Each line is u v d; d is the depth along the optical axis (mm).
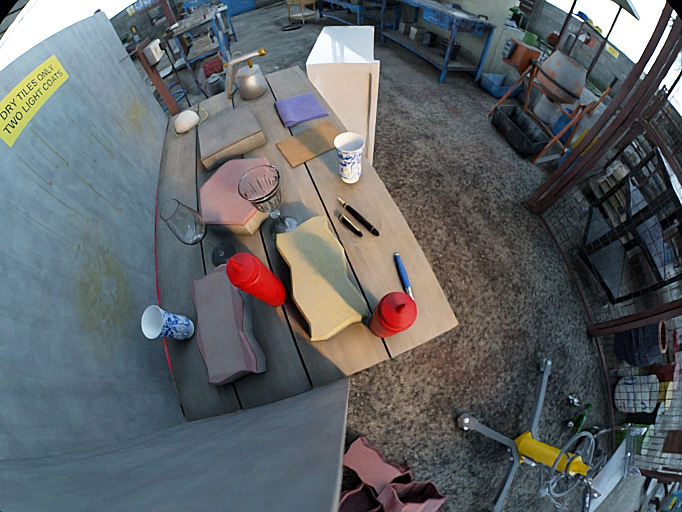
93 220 317
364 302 419
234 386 434
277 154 623
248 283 329
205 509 55
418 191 1502
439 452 980
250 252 524
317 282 432
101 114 329
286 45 2558
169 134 725
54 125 172
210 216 494
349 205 539
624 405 728
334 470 81
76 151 256
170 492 68
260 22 3434
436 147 1642
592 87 2836
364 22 2933
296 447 126
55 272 198
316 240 460
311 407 252
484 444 965
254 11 4275
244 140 592
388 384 1132
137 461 119
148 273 487
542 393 942
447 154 1616
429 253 1356
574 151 860
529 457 781
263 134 659
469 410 1048
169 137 717
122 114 429
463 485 883
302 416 217
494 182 1523
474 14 1404
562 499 657
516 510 730
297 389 425
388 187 1519
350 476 963
